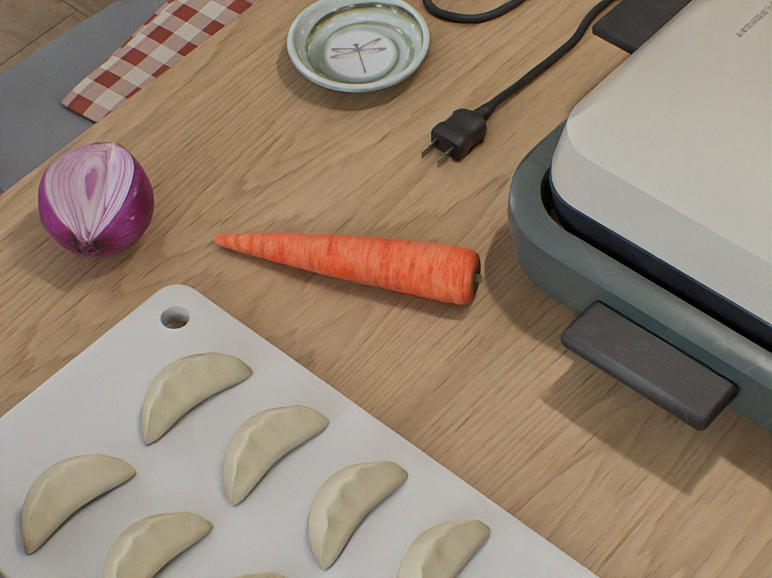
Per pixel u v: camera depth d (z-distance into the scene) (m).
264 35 1.317
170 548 1.020
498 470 1.078
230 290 1.169
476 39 1.308
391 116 1.262
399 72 1.272
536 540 1.031
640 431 1.093
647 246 1.071
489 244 1.188
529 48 1.301
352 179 1.227
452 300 1.142
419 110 1.265
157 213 1.212
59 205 1.150
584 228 1.103
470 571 1.020
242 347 1.122
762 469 1.074
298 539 1.036
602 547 1.044
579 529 1.052
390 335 1.143
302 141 1.250
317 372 1.127
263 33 1.318
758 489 1.065
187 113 1.269
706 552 1.040
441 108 1.266
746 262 1.028
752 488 1.066
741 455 1.081
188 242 1.196
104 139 1.256
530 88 1.276
